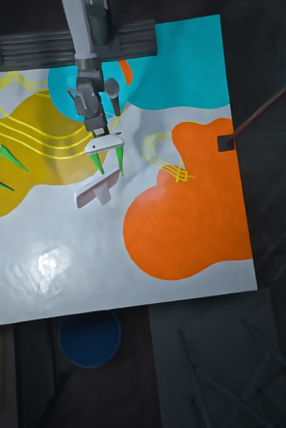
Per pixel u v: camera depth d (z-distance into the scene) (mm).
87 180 675
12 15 1548
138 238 667
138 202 672
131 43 672
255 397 1003
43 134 681
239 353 1011
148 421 1431
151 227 669
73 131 682
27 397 1437
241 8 1551
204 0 1554
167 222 669
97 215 670
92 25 593
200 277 662
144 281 662
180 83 689
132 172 676
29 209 671
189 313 1019
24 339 1452
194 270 663
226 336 1014
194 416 922
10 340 886
